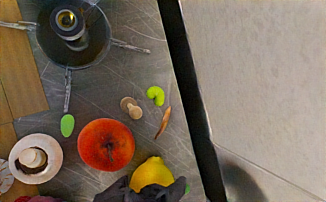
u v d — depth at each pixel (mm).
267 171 242
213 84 307
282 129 200
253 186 278
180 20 358
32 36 277
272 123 211
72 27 210
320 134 162
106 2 295
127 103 282
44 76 283
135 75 309
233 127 287
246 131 259
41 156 255
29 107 278
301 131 179
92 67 295
